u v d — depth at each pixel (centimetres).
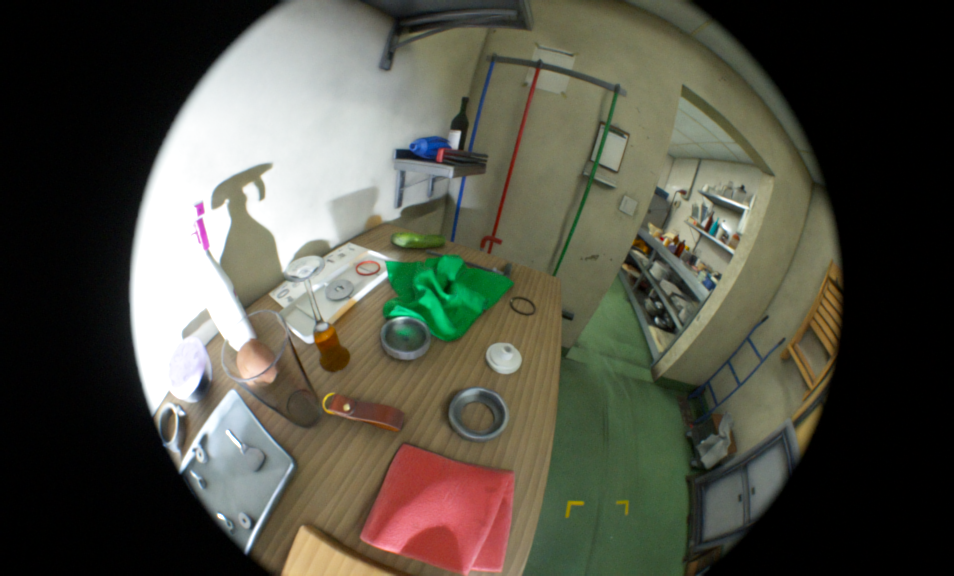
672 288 187.5
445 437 24.5
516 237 123.0
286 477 11.0
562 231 113.7
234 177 16.6
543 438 26.6
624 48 45.0
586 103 73.2
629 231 101.4
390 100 45.5
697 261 187.2
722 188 133.9
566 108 77.9
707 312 110.2
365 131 44.8
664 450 94.3
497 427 26.8
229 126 9.6
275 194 28.4
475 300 45.7
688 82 40.2
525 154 97.3
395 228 71.5
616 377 150.3
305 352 27.4
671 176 275.1
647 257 281.5
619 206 96.6
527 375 35.8
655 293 249.2
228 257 21.2
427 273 43.6
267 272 32.9
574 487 79.0
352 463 17.7
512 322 46.1
